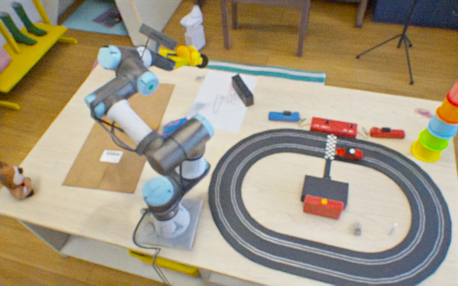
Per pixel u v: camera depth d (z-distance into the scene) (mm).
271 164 1295
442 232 1088
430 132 1174
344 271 1036
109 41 2776
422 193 1175
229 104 1497
